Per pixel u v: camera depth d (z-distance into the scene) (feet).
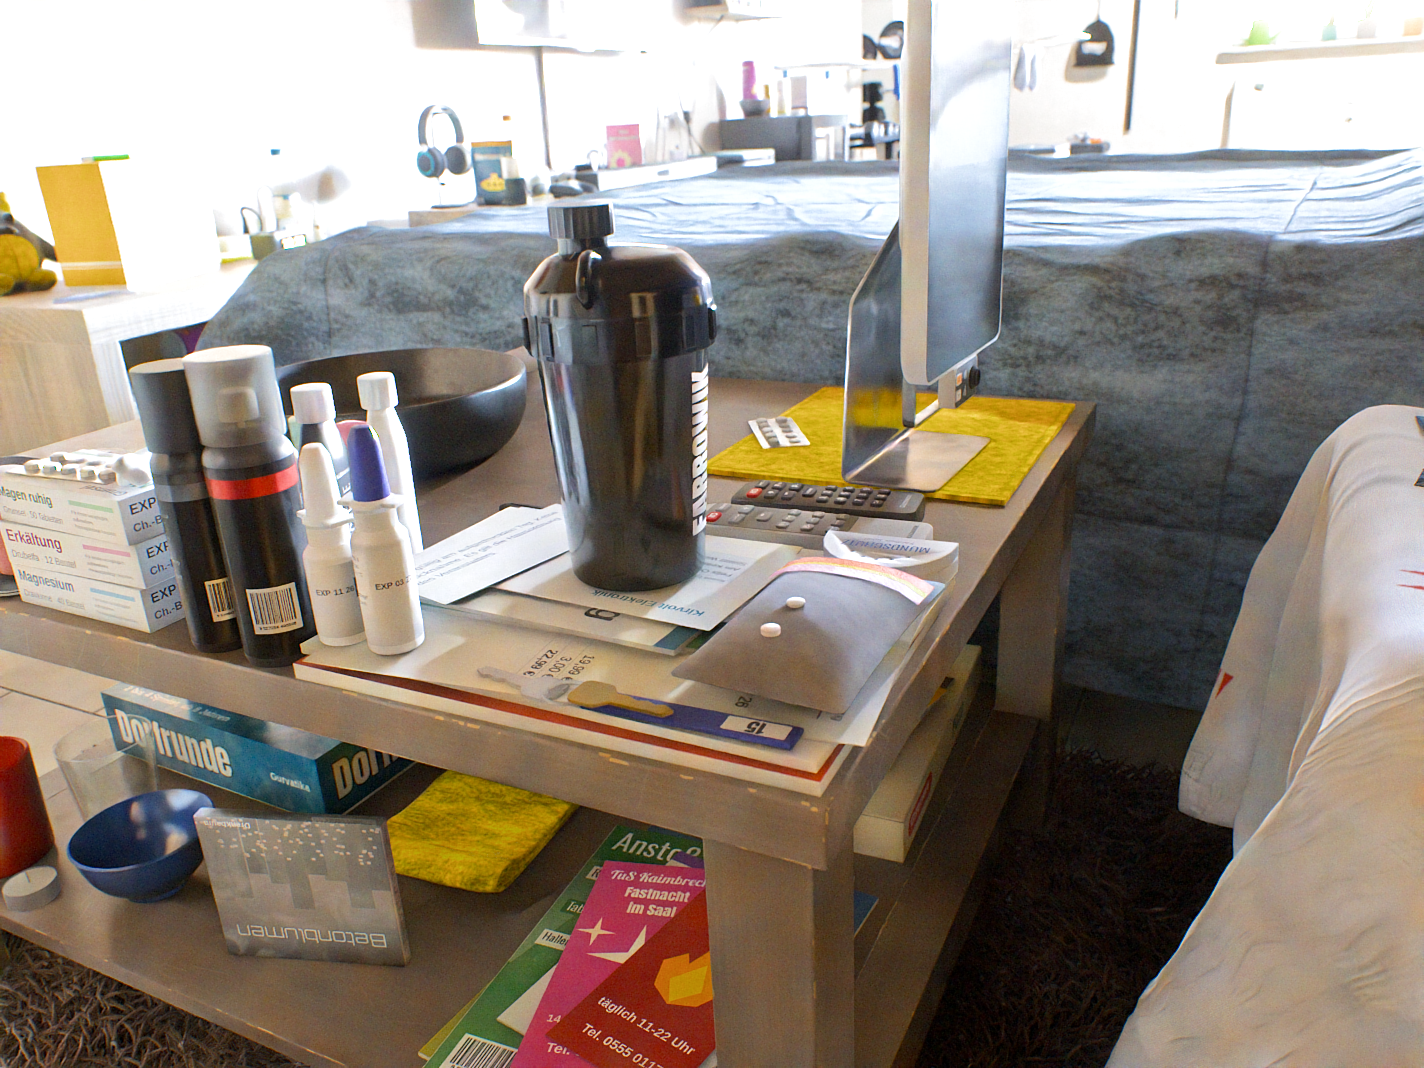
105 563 2.138
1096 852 3.583
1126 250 3.727
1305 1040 1.609
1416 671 1.527
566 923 2.749
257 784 3.308
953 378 2.669
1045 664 3.525
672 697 1.706
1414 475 2.185
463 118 10.844
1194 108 21.764
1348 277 3.409
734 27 15.636
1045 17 22.387
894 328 2.905
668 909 2.752
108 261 6.651
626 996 2.483
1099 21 21.813
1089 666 3.929
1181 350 3.504
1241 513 3.513
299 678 1.936
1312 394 3.337
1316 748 1.586
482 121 11.099
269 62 8.755
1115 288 3.633
